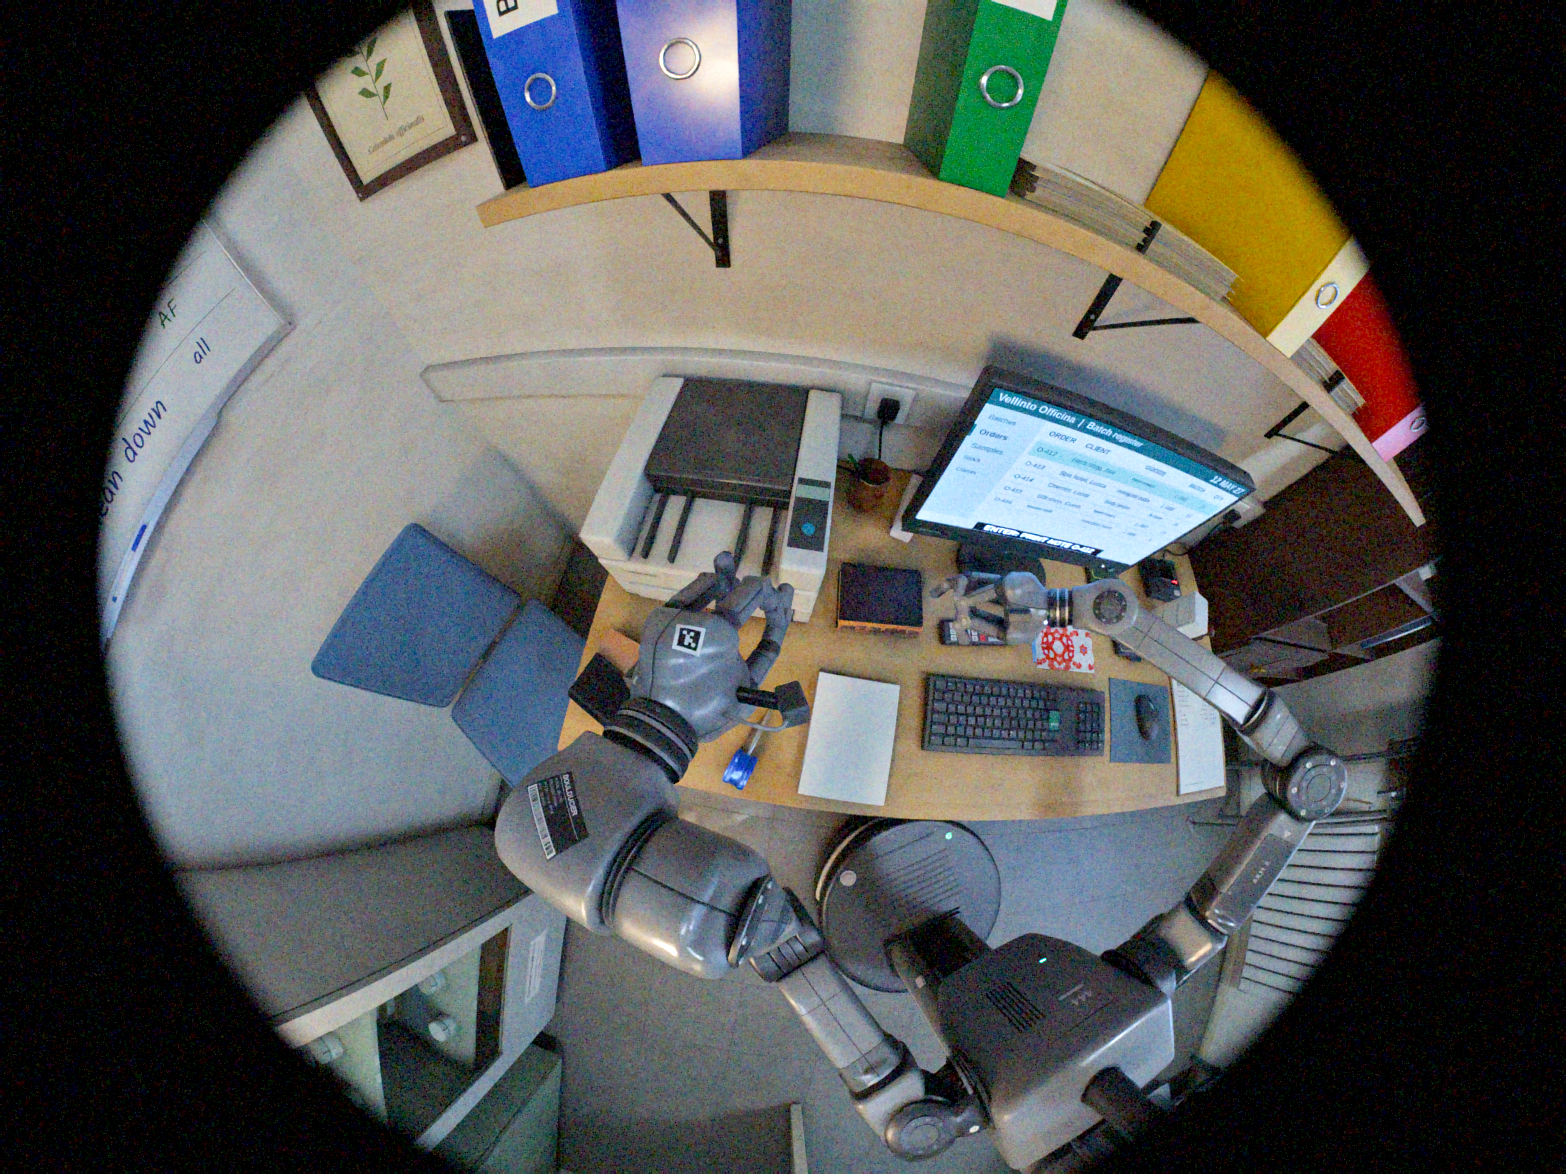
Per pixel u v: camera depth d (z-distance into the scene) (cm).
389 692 64.7
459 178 30.4
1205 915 22.0
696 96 13.0
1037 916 93.9
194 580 23.3
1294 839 16.6
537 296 52.9
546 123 13.7
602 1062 69.8
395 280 44.8
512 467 109.4
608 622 67.8
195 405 18.5
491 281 49.0
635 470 53.7
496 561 111.0
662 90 12.5
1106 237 15.6
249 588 34.5
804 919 36.5
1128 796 51.8
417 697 72.8
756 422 58.0
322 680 51.2
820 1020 28.7
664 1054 74.2
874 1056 25.1
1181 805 104.1
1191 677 33.8
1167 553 75.3
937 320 49.7
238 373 24.5
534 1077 51.1
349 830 52.1
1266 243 10.3
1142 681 61.5
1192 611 54.4
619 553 52.4
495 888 68.4
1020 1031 24.4
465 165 28.8
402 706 74.7
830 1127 58.2
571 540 154.8
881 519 77.4
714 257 46.2
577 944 92.1
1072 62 12.5
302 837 38.9
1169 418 49.0
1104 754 55.9
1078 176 18.9
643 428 57.4
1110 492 43.8
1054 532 56.2
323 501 49.3
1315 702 72.3
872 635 67.1
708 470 53.9
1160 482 38.5
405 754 74.4
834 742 57.7
